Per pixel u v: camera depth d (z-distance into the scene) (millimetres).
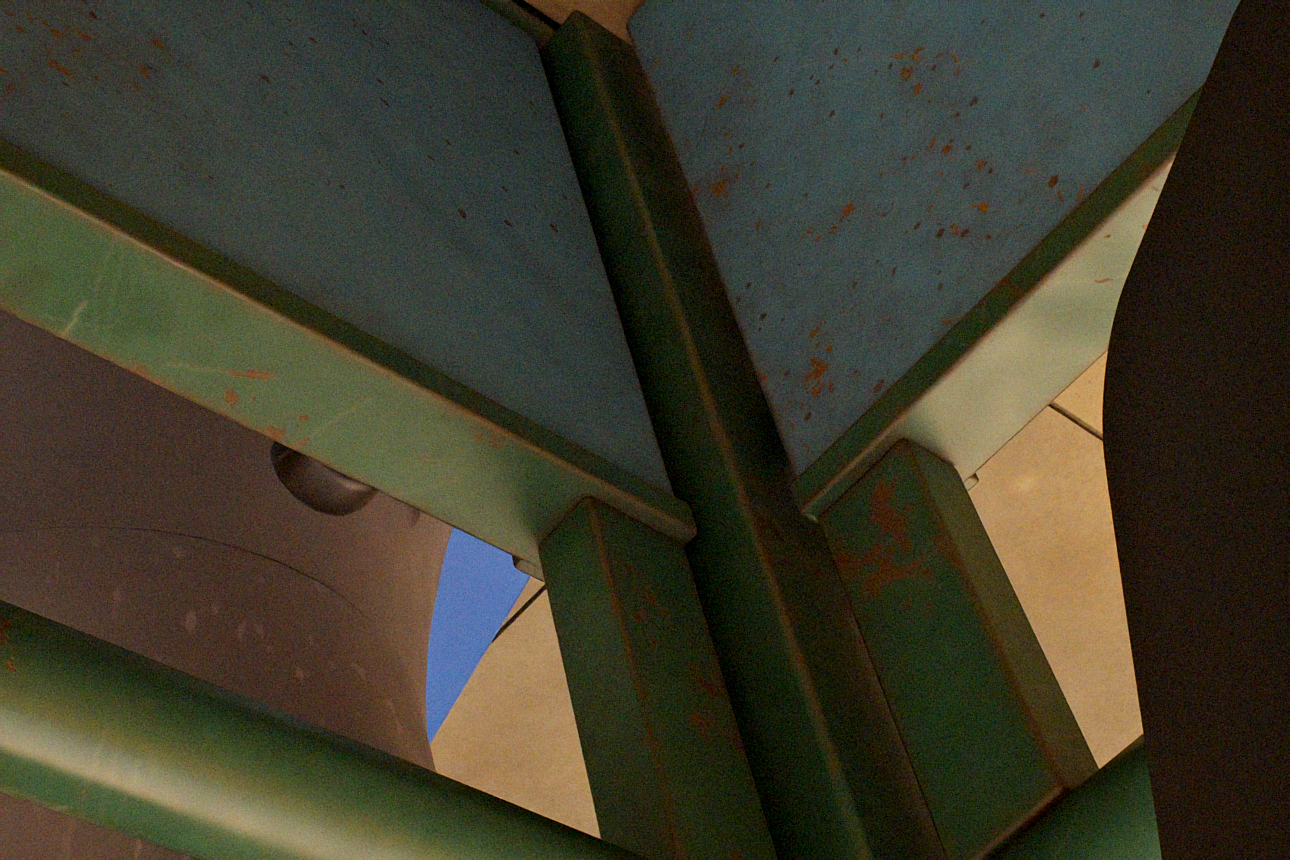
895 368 351
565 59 477
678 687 314
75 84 317
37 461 479
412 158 384
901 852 301
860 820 299
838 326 369
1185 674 66
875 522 340
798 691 319
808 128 404
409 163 381
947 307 347
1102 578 1544
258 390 313
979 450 350
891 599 329
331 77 385
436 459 328
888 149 380
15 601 449
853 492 347
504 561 714
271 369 311
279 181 340
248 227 322
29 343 502
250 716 237
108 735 224
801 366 372
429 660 737
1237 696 62
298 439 321
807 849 303
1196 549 66
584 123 456
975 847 293
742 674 332
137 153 314
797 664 323
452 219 377
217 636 453
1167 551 69
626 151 438
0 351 501
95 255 293
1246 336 63
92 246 292
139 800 228
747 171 415
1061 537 1508
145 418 494
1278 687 58
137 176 310
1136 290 75
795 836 306
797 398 369
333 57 392
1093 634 1582
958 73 374
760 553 342
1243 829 60
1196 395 68
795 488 355
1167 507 70
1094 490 1483
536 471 334
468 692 1493
